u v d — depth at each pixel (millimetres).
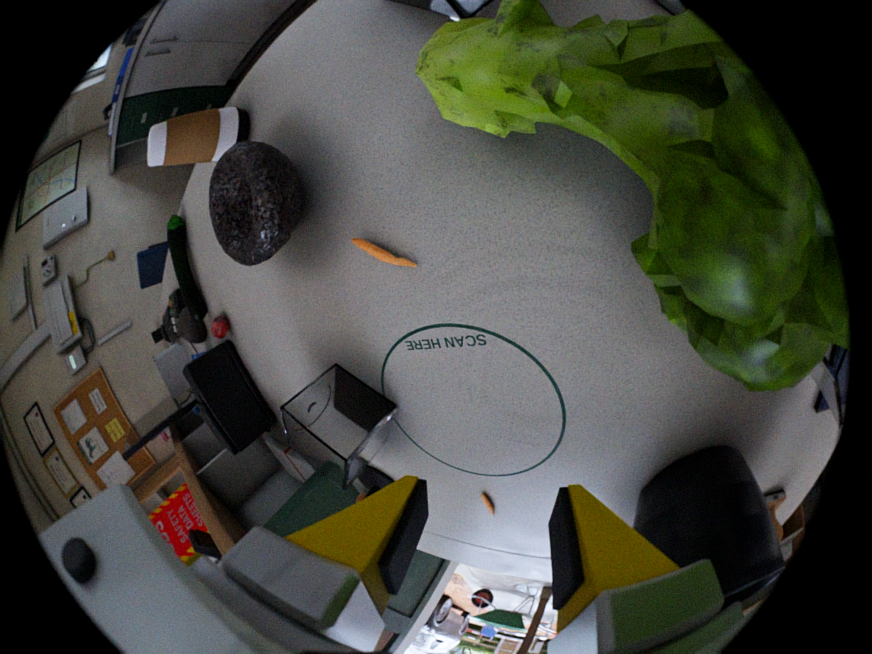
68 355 554
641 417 136
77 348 629
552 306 139
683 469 116
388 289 189
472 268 153
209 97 817
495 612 2333
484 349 175
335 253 197
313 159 163
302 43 104
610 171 89
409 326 196
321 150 156
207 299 400
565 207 111
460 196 134
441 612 4176
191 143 130
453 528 339
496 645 6914
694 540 63
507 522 267
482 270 150
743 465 72
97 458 660
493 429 205
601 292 121
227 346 399
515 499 237
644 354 121
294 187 149
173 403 739
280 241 162
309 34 98
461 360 188
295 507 326
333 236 190
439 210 144
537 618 1683
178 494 504
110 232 809
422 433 251
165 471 1054
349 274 200
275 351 325
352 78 116
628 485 162
